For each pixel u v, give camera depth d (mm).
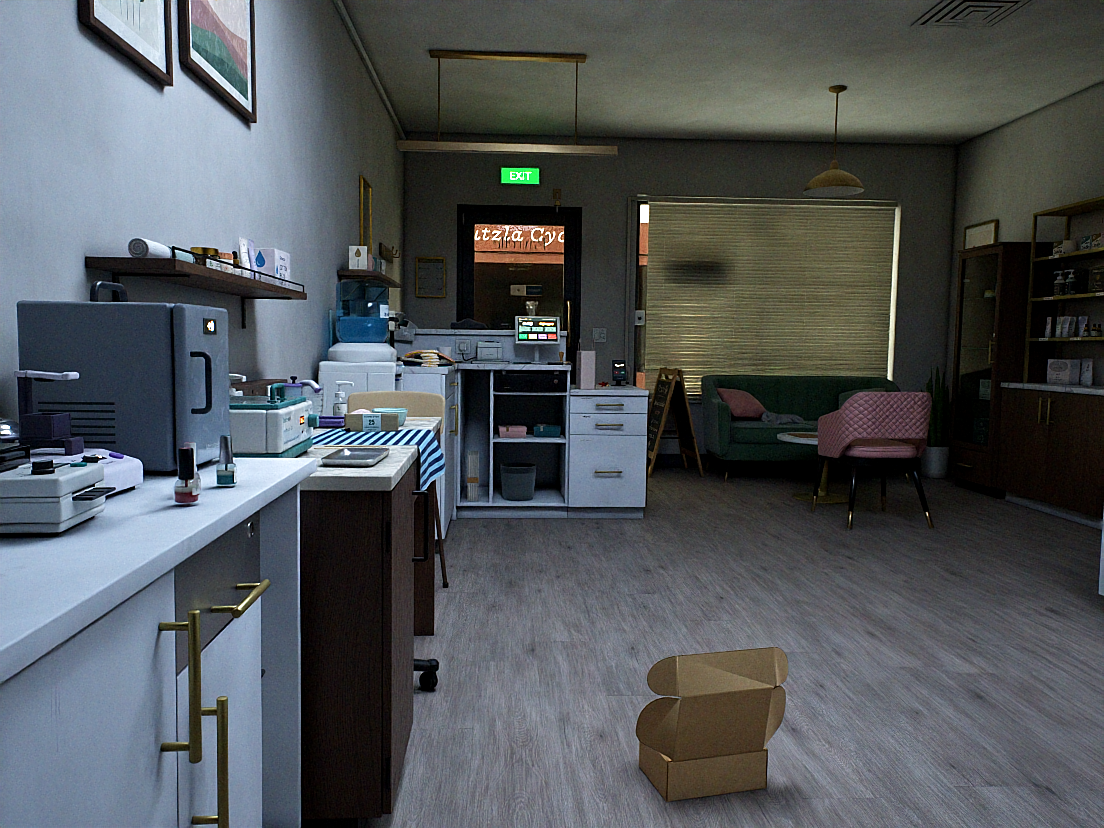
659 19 4376
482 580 3611
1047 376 5615
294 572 1537
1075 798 1934
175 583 914
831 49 4791
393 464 1747
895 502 5599
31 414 1132
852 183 5368
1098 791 1967
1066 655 2835
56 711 674
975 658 2789
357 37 4493
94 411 1304
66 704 689
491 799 1881
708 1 4145
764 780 1944
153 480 1271
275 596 1539
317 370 3678
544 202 6846
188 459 1073
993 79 5305
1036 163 5966
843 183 5355
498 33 4600
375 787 1656
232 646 1108
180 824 938
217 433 1435
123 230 1801
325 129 3808
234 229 2536
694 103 5865
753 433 6251
